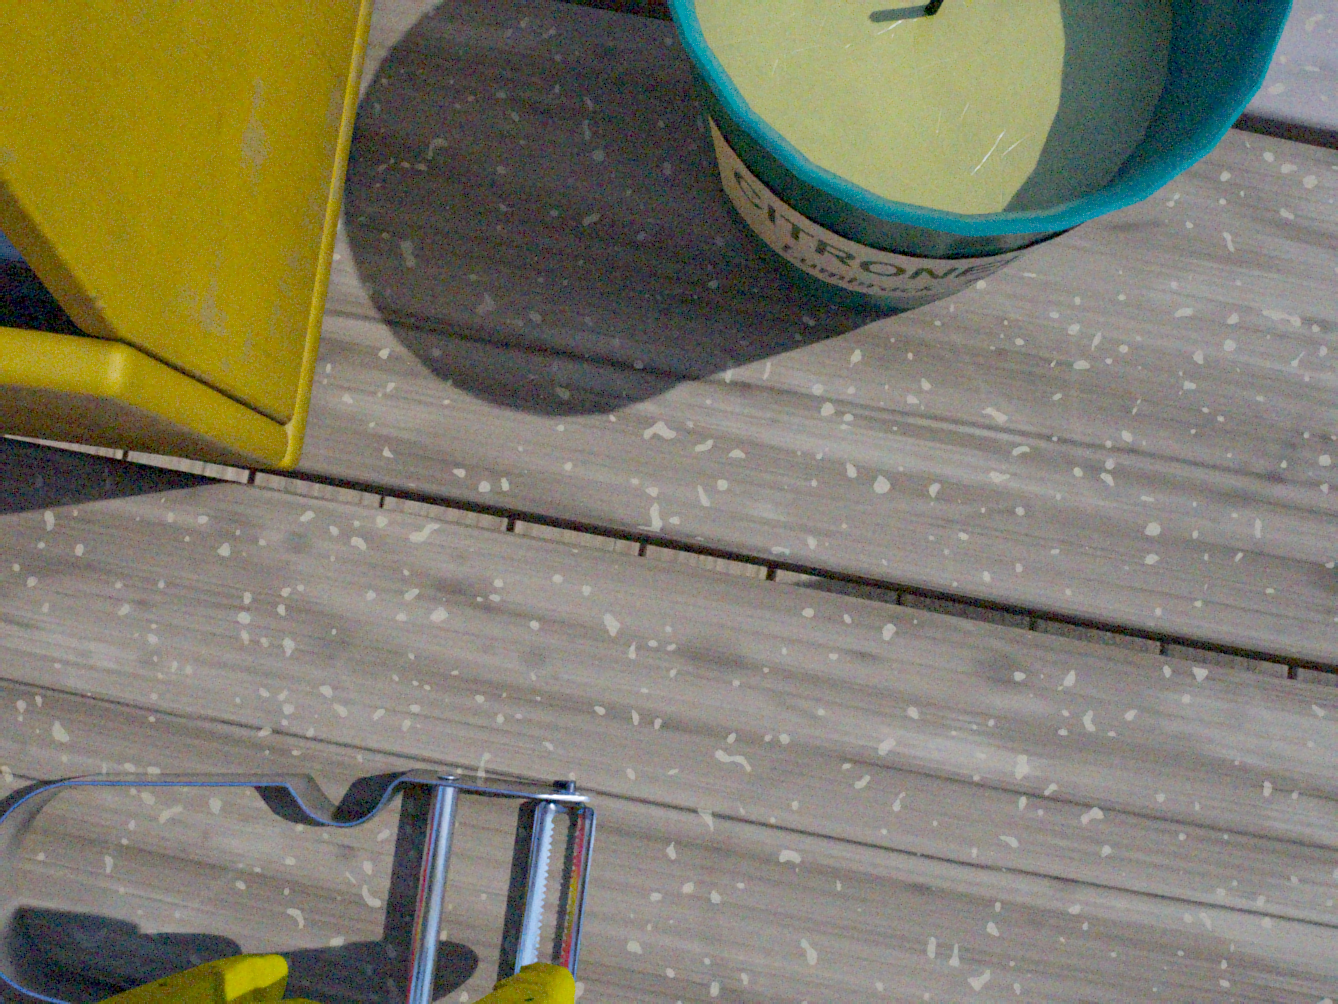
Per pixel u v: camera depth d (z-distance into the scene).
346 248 0.227
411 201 0.229
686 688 0.217
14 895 0.210
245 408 0.193
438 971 0.211
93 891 0.212
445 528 0.221
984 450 0.224
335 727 0.216
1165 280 0.228
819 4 0.182
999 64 0.181
